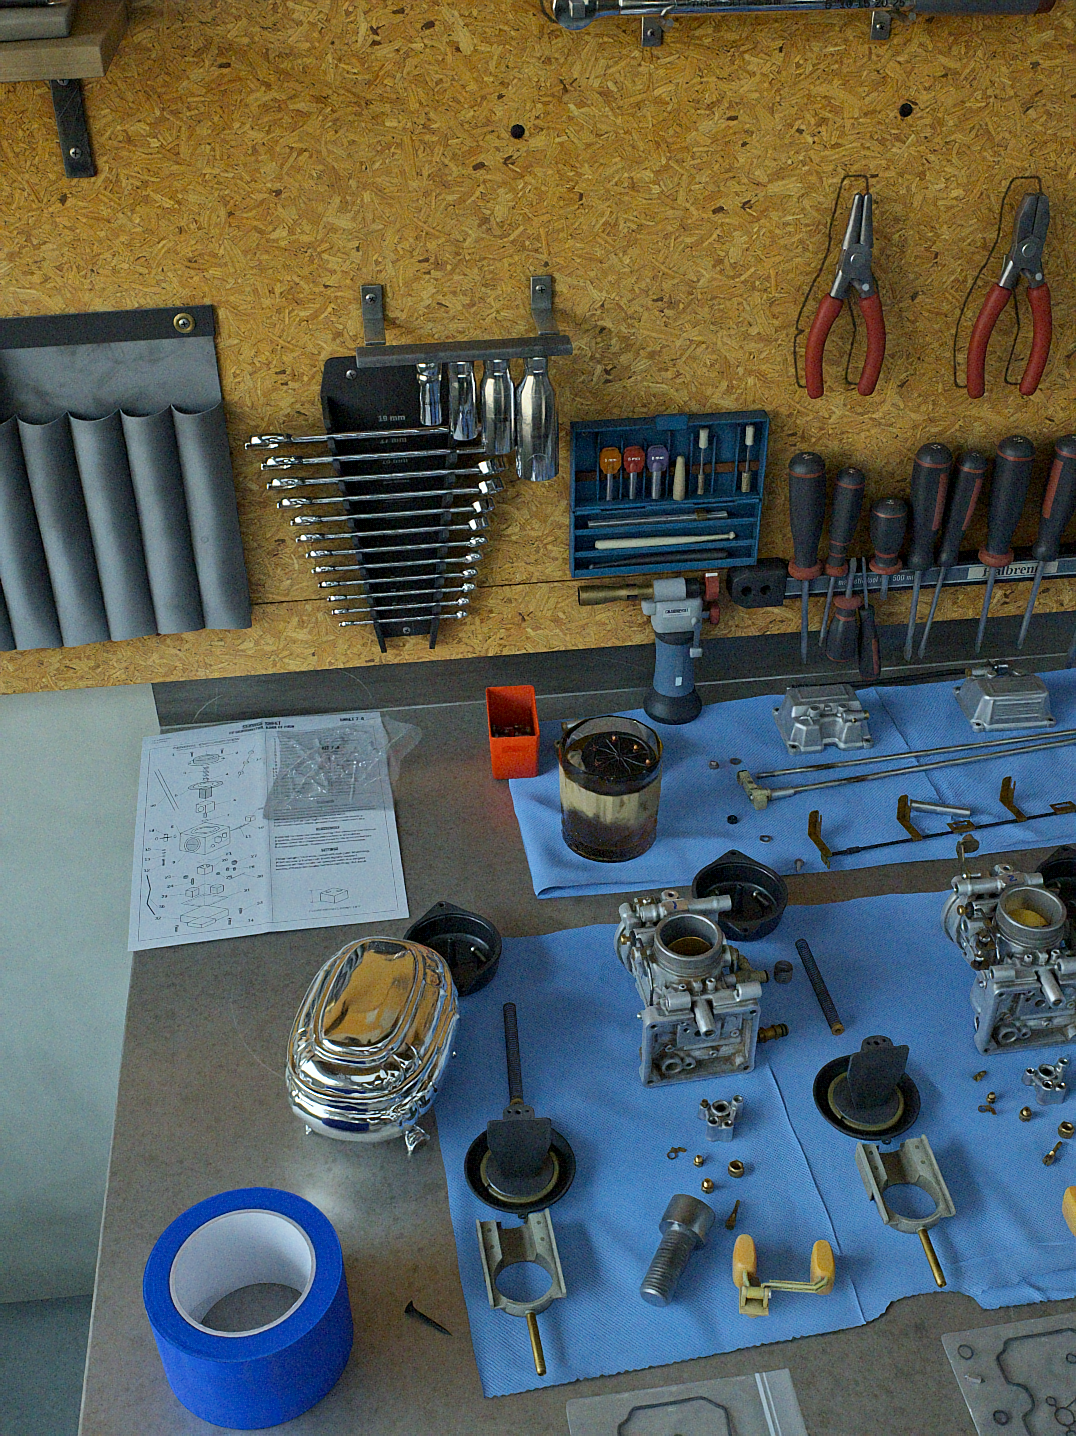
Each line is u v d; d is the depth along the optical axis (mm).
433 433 1174
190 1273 853
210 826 1238
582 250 1129
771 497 1279
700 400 1216
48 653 1278
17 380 1128
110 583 1207
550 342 1105
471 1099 1014
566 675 1382
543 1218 922
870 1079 977
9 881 1468
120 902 1502
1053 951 1010
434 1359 861
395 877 1193
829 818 1248
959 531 1282
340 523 1240
